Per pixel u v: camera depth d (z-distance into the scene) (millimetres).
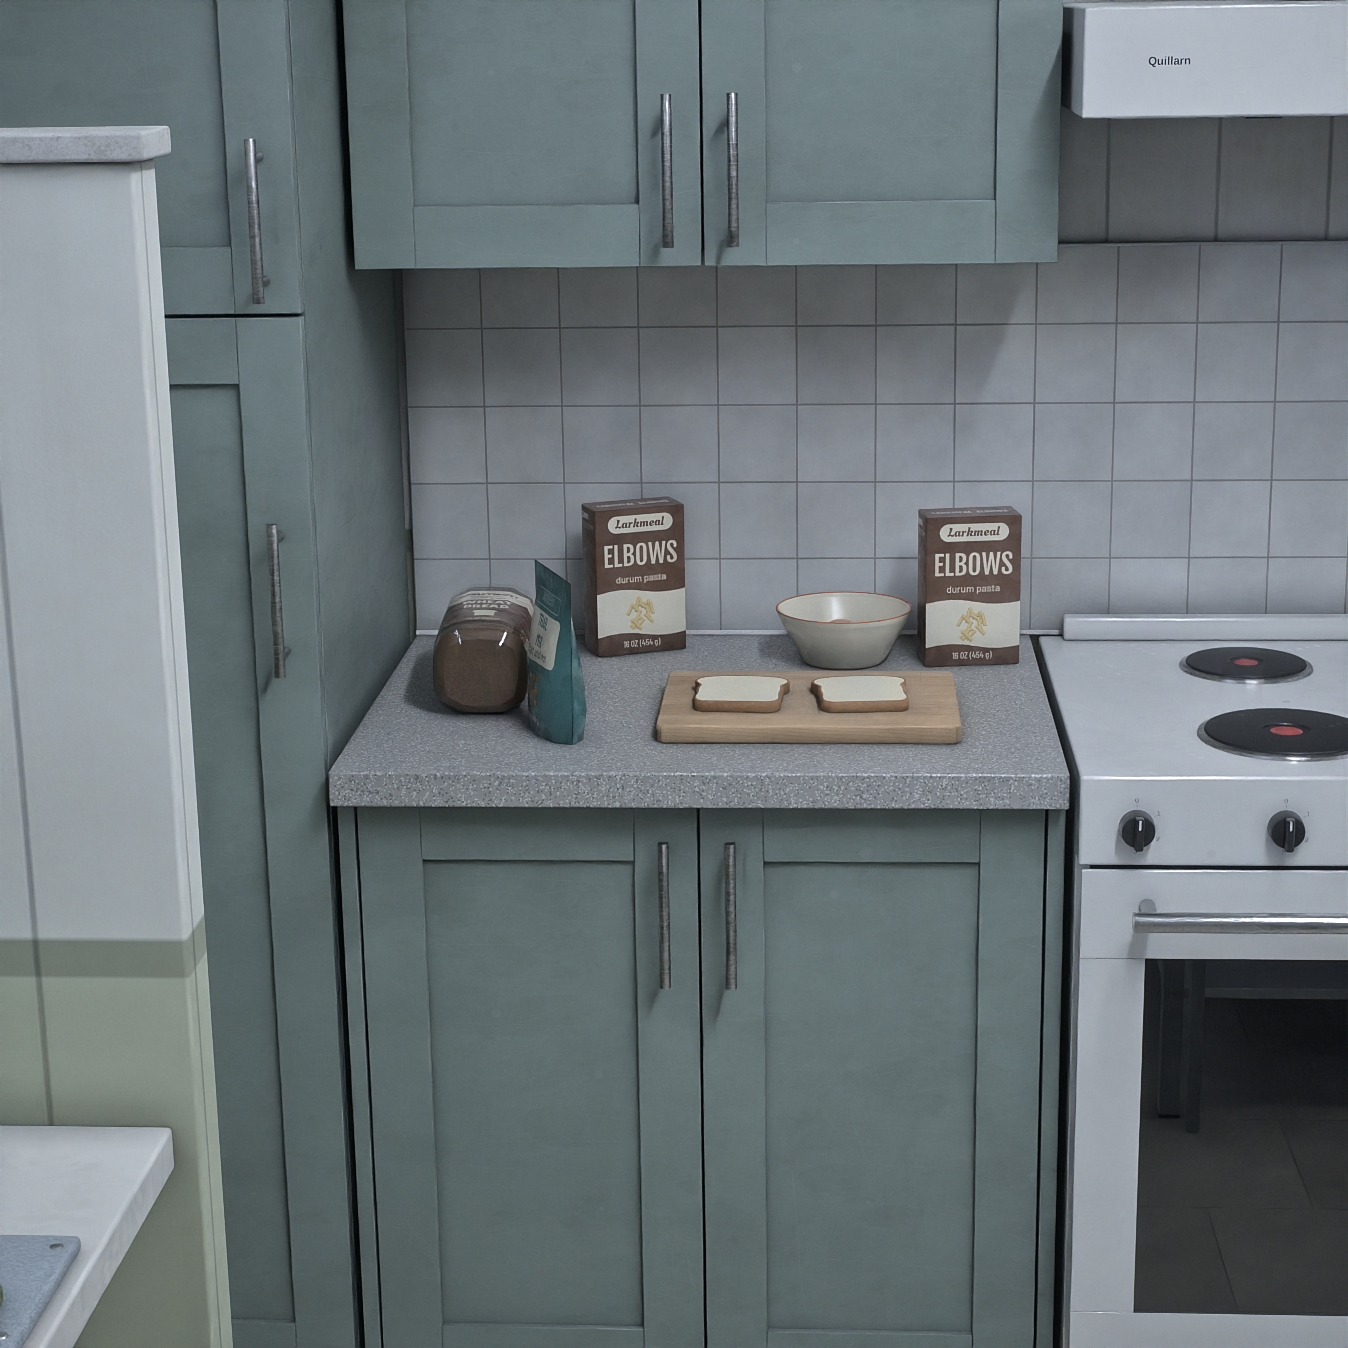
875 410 3294
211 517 2802
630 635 3283
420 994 2922
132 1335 2020
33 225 1800
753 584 3363
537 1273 3011
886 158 2903
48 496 1849
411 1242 3003
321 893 2898
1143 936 2785
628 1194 2978
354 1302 3038
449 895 2897
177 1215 1991
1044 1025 2883
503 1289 3019
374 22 2892
